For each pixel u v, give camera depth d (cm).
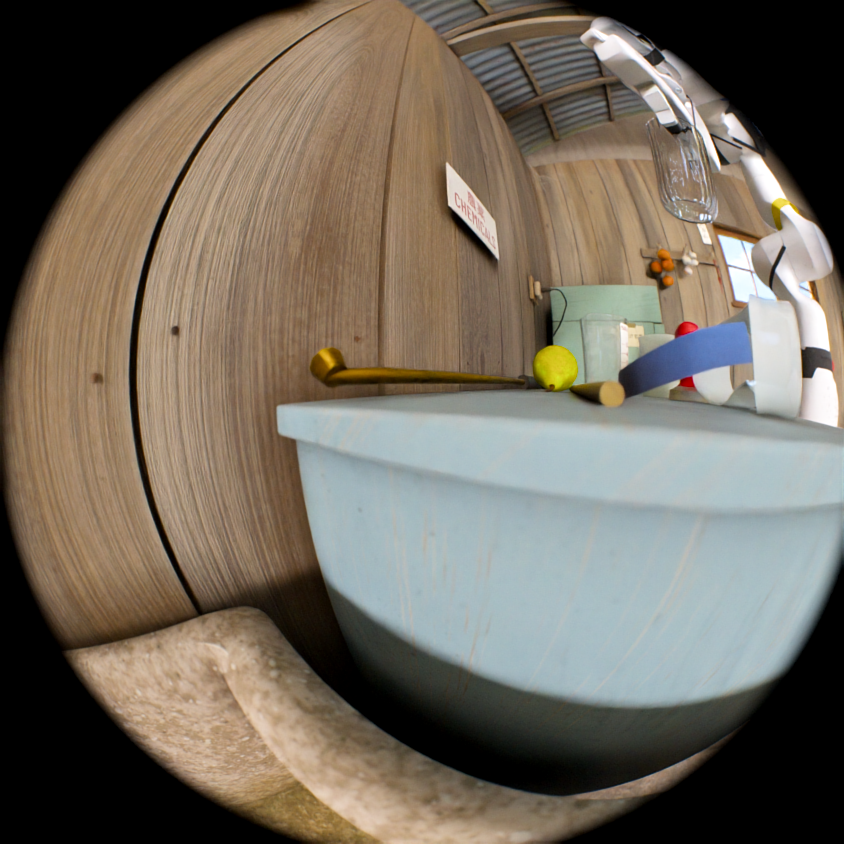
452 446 6.4
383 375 14.0
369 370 13.8
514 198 66.0
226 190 7.8
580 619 5.7
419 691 11.9
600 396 9.1
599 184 94.0
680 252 76.0
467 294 35.6
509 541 7.0
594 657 5.2
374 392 21.9
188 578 8.4
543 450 5.1
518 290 61.9
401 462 7.5
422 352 26.9
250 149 7.5
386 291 21.4
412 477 9.0
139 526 6.3
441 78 22.3
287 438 14.7
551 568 6.3
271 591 13.4
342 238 16.7
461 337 34.5
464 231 33.2
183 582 8.4
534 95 58.0
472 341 36.7
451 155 29.2
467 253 35.1
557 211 117.6
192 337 9.2
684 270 74.3
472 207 32.4
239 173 7.9
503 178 56.4
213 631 6.3
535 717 6.5
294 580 15.2
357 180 16.3
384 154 17.4
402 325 23.8
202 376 10.1
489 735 8.7
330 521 13.1
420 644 10.4
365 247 18.3
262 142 7.8
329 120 11.1
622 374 13.3
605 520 5.3
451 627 8.9
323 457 12.4
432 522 8.7
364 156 15.5
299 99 7.4
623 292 73.5
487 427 5.8
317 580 17.0
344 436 9.0
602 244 107.4
